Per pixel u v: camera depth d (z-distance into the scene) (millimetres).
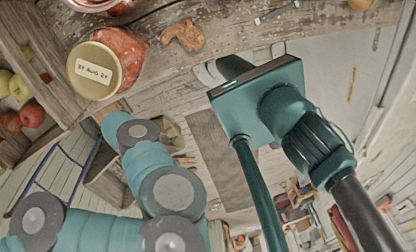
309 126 264
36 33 165
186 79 1148
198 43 231
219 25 230
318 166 255
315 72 647
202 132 1520
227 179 2116
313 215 1844
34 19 157
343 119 543
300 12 189
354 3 128
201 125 1459
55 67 210
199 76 1087
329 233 1515
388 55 211
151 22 225
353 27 177
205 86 1190
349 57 375
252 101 422
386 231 101
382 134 336
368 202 143
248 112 449
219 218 3261
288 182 2321
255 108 438
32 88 166
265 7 196
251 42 248
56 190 830
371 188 788
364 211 141
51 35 199
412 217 382
